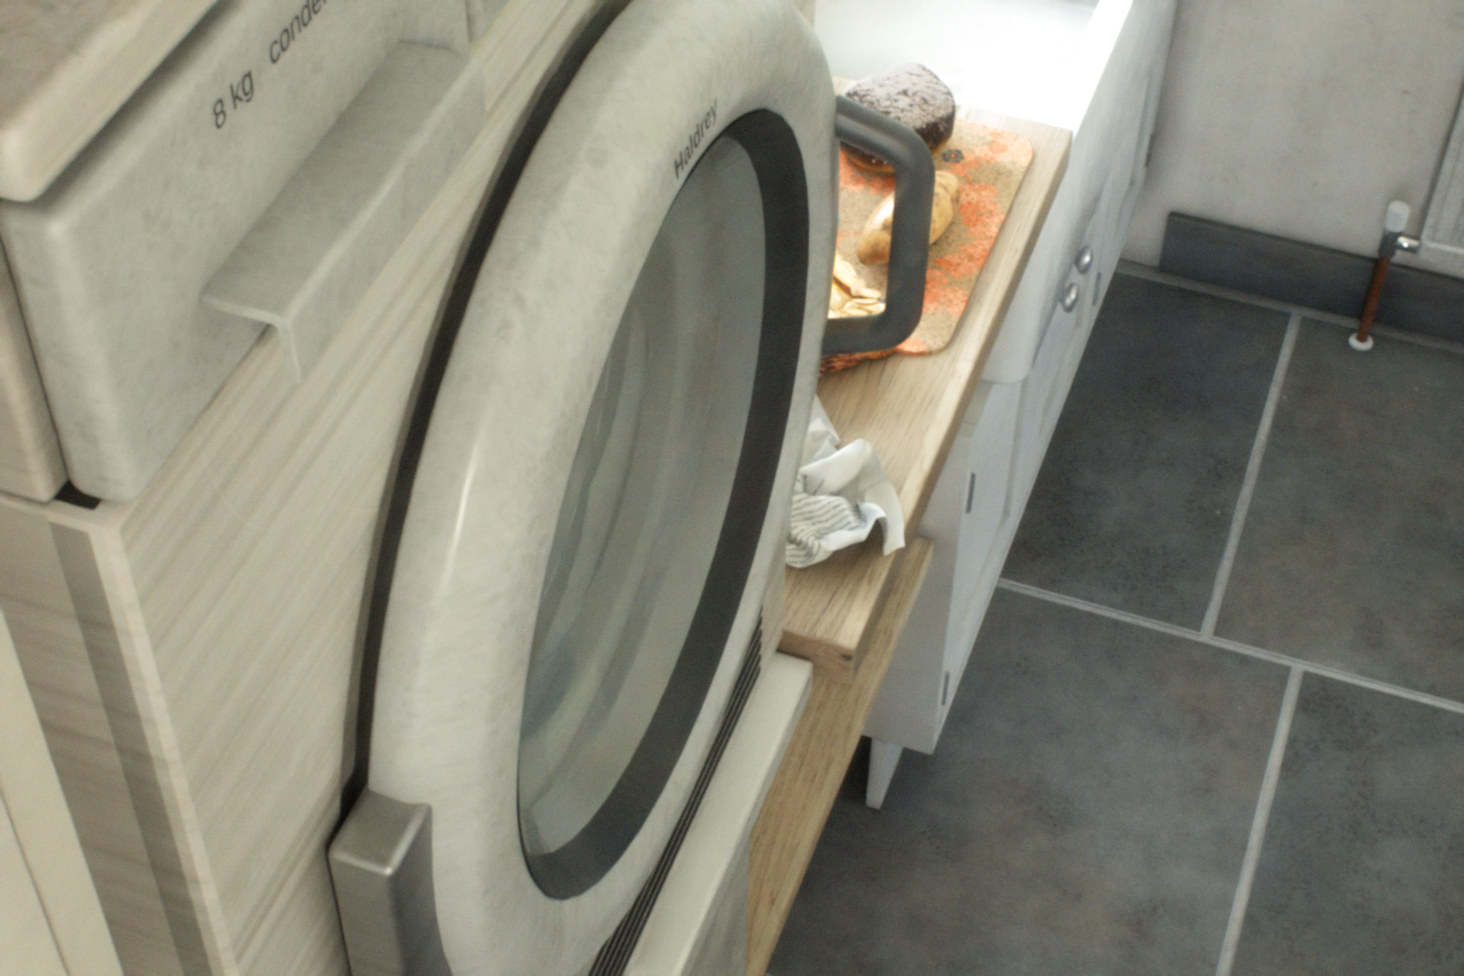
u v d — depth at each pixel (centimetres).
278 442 66.5
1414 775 252.7
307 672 73.0
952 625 227.8
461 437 75.4
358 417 71.6
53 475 58.3
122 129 53.9
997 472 237.4
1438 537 277.6
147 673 62.7
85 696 64.6
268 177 60.6
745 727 145.5
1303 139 289.7
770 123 96.5
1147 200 304.8
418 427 79.3
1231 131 292.7
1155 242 309.1
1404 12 272.6
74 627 62.2
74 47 51.6
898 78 179.1
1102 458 286.3
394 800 78.8
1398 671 263.0
